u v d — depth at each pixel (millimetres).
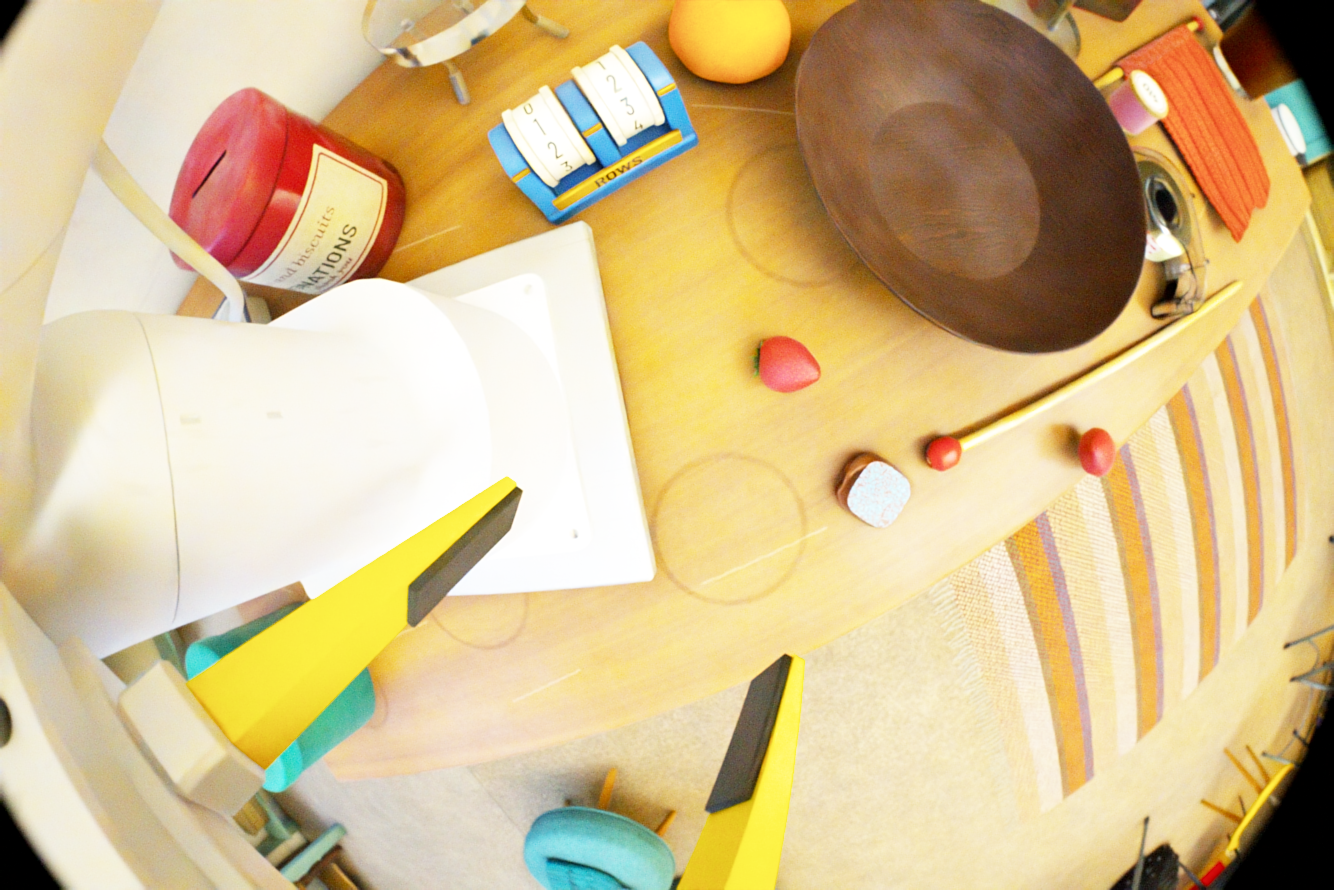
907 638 932
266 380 98
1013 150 186
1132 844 693
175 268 307
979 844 875
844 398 217
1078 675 819
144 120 170
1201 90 125
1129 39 149
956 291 192
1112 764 770
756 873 51
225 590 85
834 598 221
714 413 229
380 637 70
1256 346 622
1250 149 116
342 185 204
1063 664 832
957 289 193
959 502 206
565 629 251
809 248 216
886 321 210
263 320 280
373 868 1392
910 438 210
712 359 229
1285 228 116
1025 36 141
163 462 65
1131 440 785
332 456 114
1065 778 811
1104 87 164
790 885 1004
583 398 229
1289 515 564
